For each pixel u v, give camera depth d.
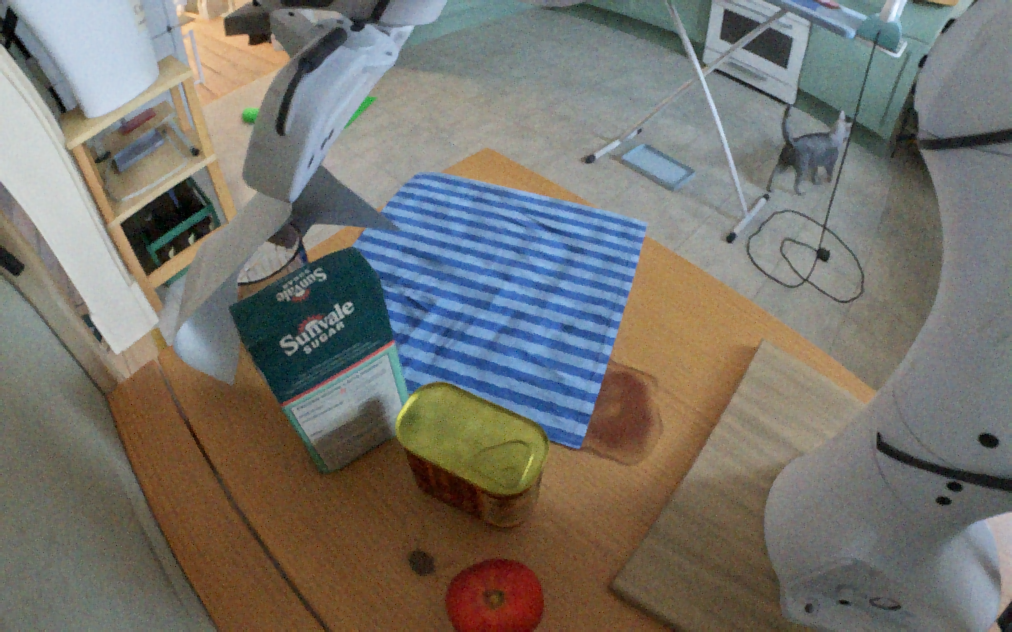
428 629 0.330
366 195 1.873
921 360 0.211
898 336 1.431
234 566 0.350
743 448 0.405
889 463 0.230
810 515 0.305
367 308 0.320
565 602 0.343
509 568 0.314
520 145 2.077
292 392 0.320
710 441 0.411
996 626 0.291
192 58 3.196
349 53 0.269
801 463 0.359
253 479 0.402
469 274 0.553
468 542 0.375
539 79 2.498
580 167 1.977
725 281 1.588
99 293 1.244
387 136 2.143
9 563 0.155
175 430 0.427
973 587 0.234
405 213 0.619
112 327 1.335
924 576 0.236
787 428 0.415
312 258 0.573
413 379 0.469
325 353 0.320
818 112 2.382
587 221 0.608
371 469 0.413
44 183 0.947
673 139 2.138
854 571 0.262
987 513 0.190
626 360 0.483
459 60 2.671
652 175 1.919
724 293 0.537
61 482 0.231
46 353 0.323
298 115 0.240
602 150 2.017
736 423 0.421
